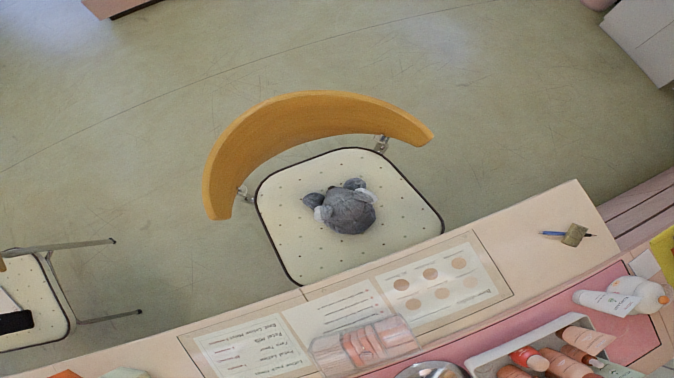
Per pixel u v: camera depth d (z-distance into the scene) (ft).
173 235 4.572
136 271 4.477
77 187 4.733
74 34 5.366
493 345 1.934
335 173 3.193
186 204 4.655
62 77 5.156
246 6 5.349
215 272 4.469
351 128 2.793
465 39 5.143
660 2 3.729
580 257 2.112
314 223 3.103
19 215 4.660
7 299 2.929
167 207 4.650
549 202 2.190
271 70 5.050
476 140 4.783
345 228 2.887
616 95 4.937
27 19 5.552
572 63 5.058
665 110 4.886
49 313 2.952
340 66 5.046
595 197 4.597
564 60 5.069
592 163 4.700
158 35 5.265
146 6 5.408
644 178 4.644
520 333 1.944
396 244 3.065
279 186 3.183
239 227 4.584
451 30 5.183
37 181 4.767
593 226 2.152
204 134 4.855
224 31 5.236
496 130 4.811
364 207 2.795
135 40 5.261
